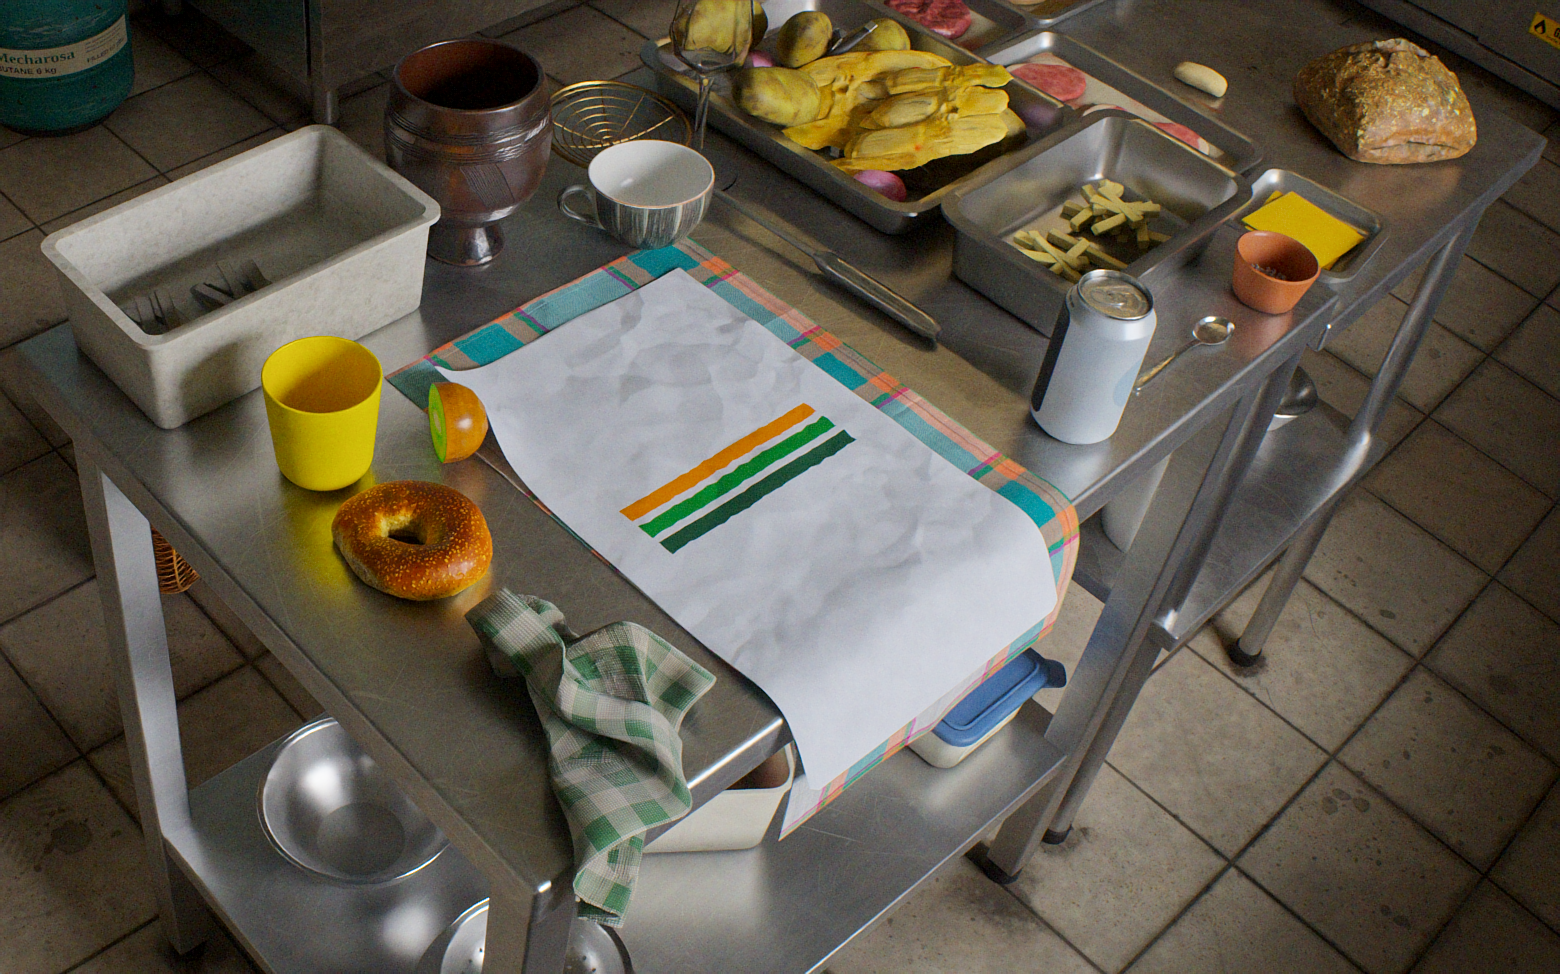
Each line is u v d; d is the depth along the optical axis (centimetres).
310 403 120.0
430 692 105.4
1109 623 162.5
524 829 98.0
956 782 173.6
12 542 237.8
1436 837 195.4
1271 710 211.2
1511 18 316.1
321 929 163.4
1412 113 148.9
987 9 171.0
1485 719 208.1
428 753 102.1
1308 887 191.6
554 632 102.5
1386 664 215.8
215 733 213.7
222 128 311.2
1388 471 242.5
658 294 132.5
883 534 113.4
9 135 311.2
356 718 105.4
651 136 148.8
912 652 107.8
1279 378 145.1
